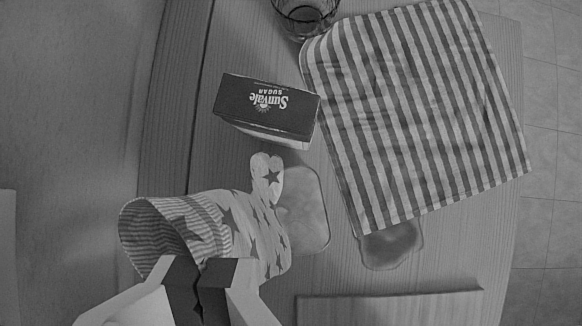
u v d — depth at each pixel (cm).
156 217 13.0
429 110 45.0
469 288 44.3
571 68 119.1
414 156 44.9
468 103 44.9
